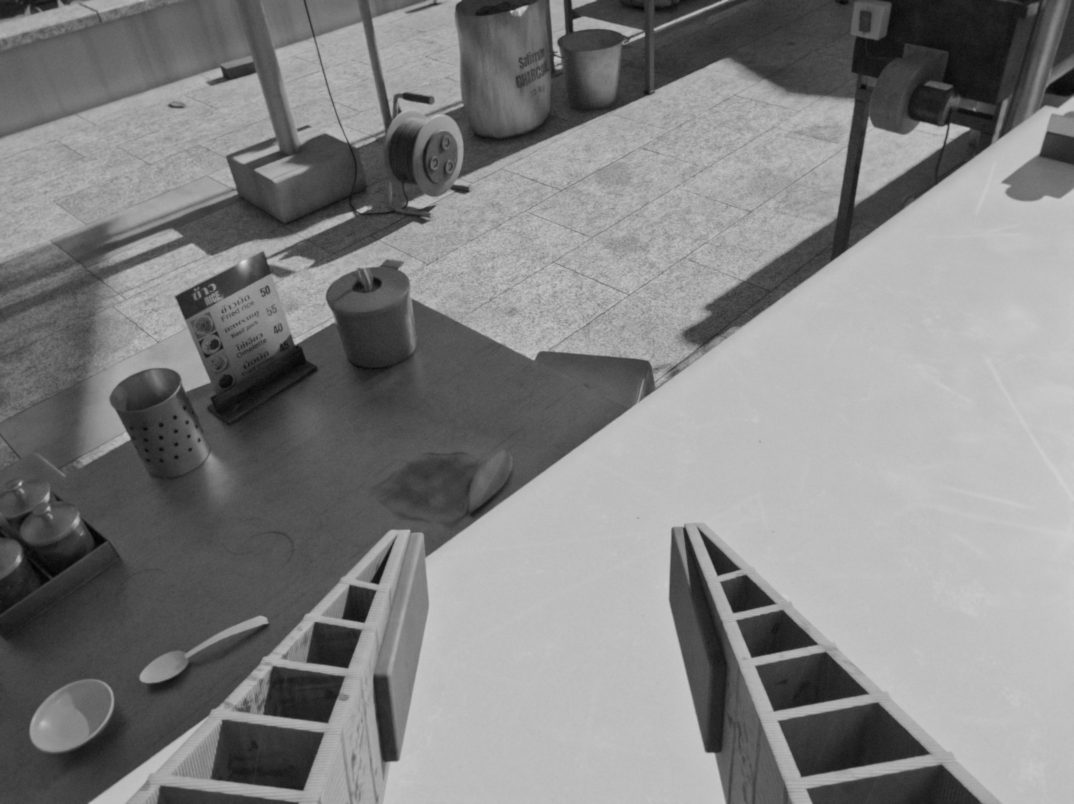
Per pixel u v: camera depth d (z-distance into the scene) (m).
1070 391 0.730
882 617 0.575
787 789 0.076
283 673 0.096
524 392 1.326
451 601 0.611
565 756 0.518
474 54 3.111
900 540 0.623
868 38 1.911
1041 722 0.512
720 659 0.102
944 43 1.819
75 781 0.895
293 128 2.940
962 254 0.904
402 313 1.366
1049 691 0.526
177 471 1.233
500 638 0.585
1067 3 1.500
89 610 1.065
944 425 0.710
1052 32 1.530
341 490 1.193
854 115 2.089
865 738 0.089
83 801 0.878
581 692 0.549
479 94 3.197
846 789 0.077
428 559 0.642
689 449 0.711
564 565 0.628
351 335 1.363
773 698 0.097
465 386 1.348
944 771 0.079
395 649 0.105
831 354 0.792
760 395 0.756
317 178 2.932
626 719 0.533
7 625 1.034
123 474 1.251
